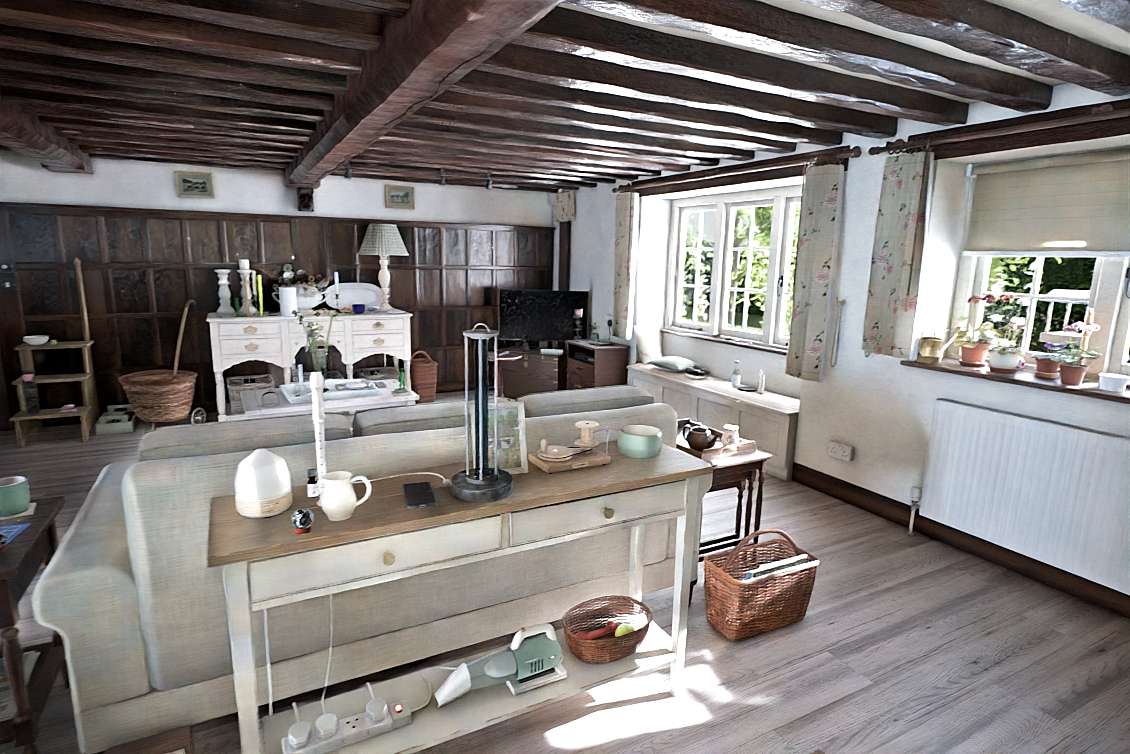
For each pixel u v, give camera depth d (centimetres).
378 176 557.3
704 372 480.4
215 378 533.6
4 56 230.2
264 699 173.8
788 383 434.8
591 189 594.2
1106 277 274.3
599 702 197.5
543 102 270.2
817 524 335.0
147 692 160.2
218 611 163.0
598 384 541.9
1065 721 193.7
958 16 174.0
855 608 254.4
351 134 287.2
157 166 489.1
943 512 307.2
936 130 304.9
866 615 249.5
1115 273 271.4
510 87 255.5
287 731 161.6
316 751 154.0
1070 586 268.4
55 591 146.6
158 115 313.5
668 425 223.2
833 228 350.0
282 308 500.2
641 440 188.5
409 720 164.5
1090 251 276.0
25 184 453.9
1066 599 264.8
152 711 160.6
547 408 213.6
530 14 140.7
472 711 170.1
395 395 392.1
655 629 209.5
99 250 479.5
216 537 132.3
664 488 181.3
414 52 175.4
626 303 532.8
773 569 229.3
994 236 310.7
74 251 473.0
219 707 168.4
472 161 456.7
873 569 287.1
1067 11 184.4
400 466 178.3
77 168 438.9
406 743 158.5
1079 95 253.4
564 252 640.8
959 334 307.4
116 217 481.0
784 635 235.0
